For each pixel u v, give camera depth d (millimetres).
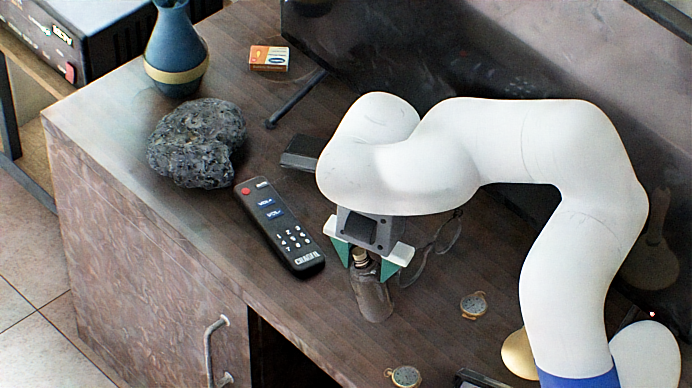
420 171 1678
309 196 2303
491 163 1682
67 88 2650
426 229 2275
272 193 2280
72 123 2370
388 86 2281
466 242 2264
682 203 1961
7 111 2862
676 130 1904
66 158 2398
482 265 2239
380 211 1738
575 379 1679
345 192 1737
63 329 2833
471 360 2137
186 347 2431
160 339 2487
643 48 1874
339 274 2217
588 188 1658
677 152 1922
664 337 1815
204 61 2379
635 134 1959
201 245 2237
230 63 2464
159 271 2363
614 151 1656
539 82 2039
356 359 2129
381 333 2158
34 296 2875
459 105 1714
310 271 2207
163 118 2327
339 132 1762
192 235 2248
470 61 2118
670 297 2068
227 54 2476
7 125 2880
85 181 2390
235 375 2356
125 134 2361
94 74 2604
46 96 2996
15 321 2839
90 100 2401
